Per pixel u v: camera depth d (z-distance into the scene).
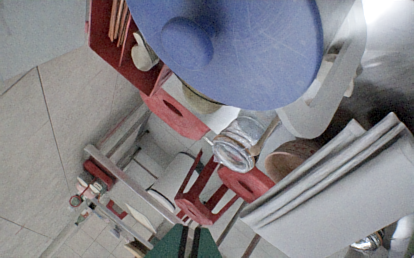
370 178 0.374
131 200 1.666
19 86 0.671
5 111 0.690
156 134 2.967
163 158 3.296
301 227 0.443
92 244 4.953
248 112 0.563
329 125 0.470
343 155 0.392
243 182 1.517
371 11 0.316
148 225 1.874
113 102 1.451
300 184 0.421
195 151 2.742
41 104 0.828
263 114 0.543
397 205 0.390
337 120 0.453
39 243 2.415
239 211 2.179
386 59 0.343
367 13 0.320
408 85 0.347
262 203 0.464
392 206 0.393
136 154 3.441
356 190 0.387
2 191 1.000
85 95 1.075
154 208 1.492
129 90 1.547
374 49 0.344
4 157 0.845
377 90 0.378
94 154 1.483
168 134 2.814
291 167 0.559
